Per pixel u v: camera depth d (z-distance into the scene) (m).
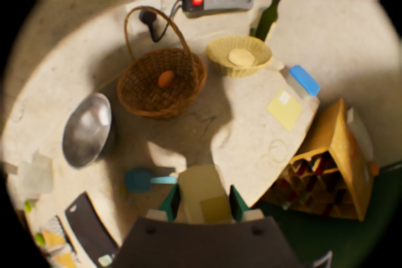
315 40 0.278
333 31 0.193
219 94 0.352
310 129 0.407
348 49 0.181
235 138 0.302
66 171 0.209
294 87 0.402
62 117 0.213
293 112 0.348
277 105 0.353
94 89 0.256
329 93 0.344
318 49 0.290
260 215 0.065
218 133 0.304
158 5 0.192
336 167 0.222
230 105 0.340
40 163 0.155
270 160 0.283
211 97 0.346
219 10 0.325
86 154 0.221
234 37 0.394
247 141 0.301
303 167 0.339
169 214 0.079
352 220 0.159
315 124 0.393
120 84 0.234
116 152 0.262
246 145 0.296
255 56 0.435
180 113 0.283
